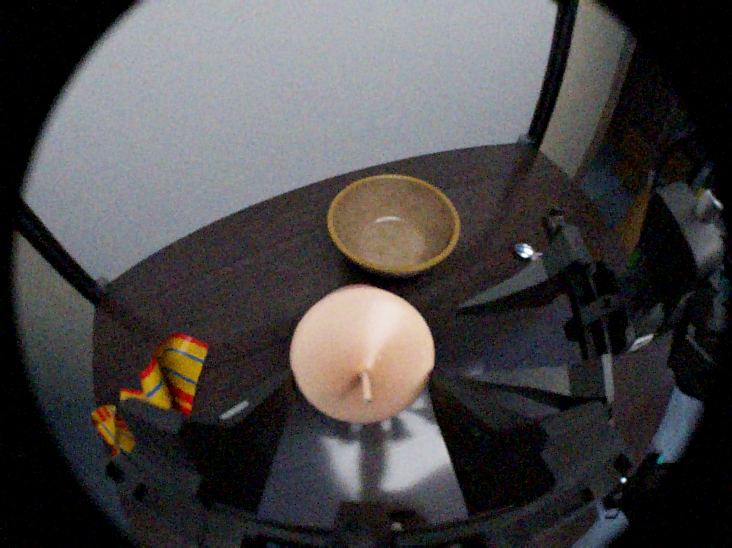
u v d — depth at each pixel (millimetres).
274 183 437
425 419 269
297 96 319
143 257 390
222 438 54
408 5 221
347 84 333
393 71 336
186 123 259
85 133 130
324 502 211
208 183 366
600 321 102
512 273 370
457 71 362
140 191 290
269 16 181
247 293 356
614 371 266
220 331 324
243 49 212
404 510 205
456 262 381
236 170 377
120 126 179
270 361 306
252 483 62
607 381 73
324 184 474
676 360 61
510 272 371
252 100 290
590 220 445
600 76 446
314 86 315
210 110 267
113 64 90
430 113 437
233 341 317
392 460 243
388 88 363
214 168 350
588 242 409
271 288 360
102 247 298
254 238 409
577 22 237
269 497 208
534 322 327
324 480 228
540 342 310
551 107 456
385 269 293
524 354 303
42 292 220
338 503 212
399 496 217
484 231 413
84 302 383
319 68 291
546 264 127
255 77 261
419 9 231
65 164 127
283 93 304
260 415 77
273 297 353
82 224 228
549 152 801
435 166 505
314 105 344
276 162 404
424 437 257
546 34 269
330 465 239
